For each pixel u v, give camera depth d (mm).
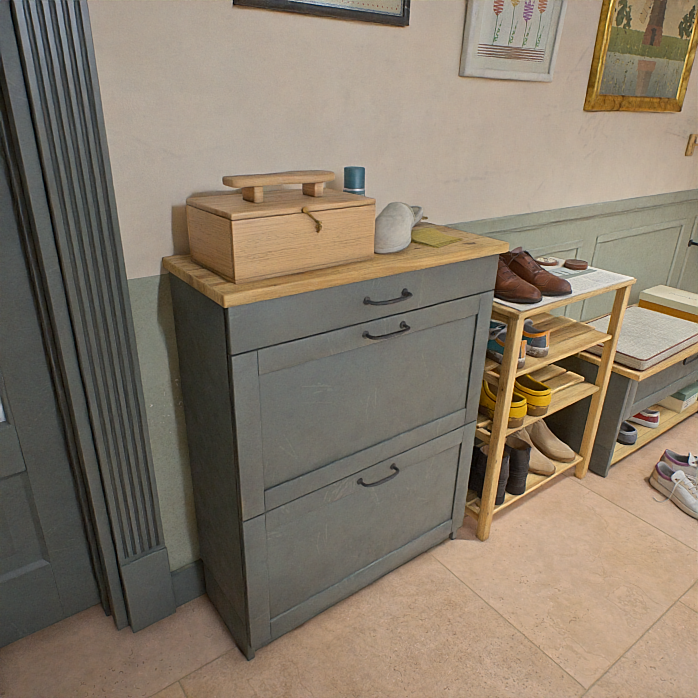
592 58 1844
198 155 1178
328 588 1477
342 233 1149
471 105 1594
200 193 1209
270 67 1207
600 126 2001
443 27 1443
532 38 1626
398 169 1514
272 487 1230
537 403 1745
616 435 2072
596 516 1941
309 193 1180
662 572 1714
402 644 1464
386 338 1225
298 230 1079
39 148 995
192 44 1097
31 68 936
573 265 1870
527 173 1846
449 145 1596
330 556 1440
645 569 1723
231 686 1348
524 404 1683
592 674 1399
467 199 1717
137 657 1412
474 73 1530
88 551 1468
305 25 1221
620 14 1829
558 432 2268
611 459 2123
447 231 1511
